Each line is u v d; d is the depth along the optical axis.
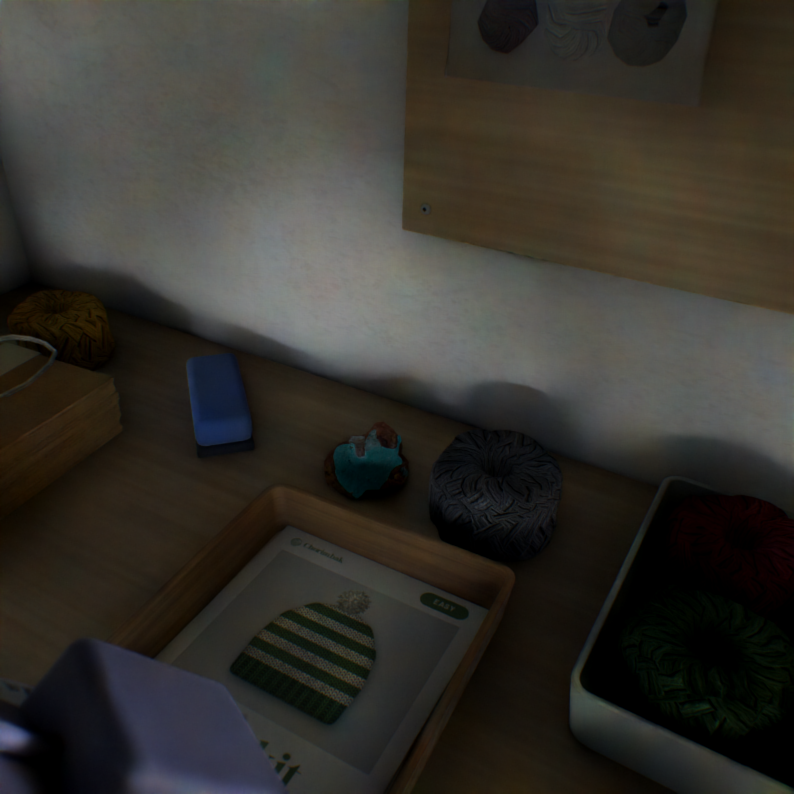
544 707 0.415
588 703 0.371
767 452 0.527
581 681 0.389
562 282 0.546
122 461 0.593
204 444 0.592
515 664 0.439
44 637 0.450
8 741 0.106
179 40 0.619
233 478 0.577
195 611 0.459
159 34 0.627
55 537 0.521
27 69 0.723
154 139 0.682
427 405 0.662
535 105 0.481
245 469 0.586
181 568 0.450
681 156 0.452
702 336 0.513
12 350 0.634
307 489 0.567
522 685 0.427
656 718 0.370
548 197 0.504
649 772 0.374
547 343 0.575
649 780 0.381
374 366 0.672
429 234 0.563
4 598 0.475
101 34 0.658
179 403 0.663
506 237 0.532
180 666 0.425
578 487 0.574
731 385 0.518
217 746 0.123
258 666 0.425
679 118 0.443
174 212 0.711
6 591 0.480
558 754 0.392
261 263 0.685
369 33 0.535
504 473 0.516
